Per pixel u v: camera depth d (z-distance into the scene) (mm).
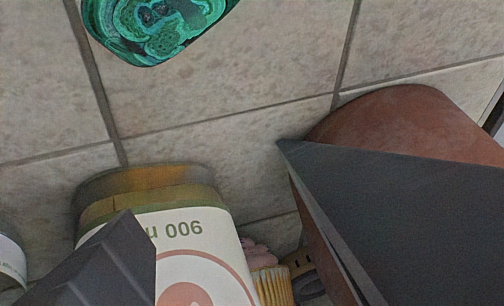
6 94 170
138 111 196
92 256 68
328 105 232
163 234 196
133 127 203
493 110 324
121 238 77
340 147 61
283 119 230
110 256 72
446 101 229
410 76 236
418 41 216
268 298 276
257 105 216
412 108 217
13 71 164
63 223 241
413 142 203
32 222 233
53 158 203
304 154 65
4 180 204
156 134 212
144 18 140
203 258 193
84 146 205
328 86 221
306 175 58
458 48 228
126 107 193
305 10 182
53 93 176
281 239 335
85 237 199
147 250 83
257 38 185
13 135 186
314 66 208
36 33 155
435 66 234
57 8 151
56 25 155
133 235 81
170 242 194
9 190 210
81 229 203
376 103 222
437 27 212
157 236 195
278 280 285
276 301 278
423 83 242
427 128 207
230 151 237
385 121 214
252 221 301
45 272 273
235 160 244
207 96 202
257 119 224
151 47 148
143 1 135
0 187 207
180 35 148
